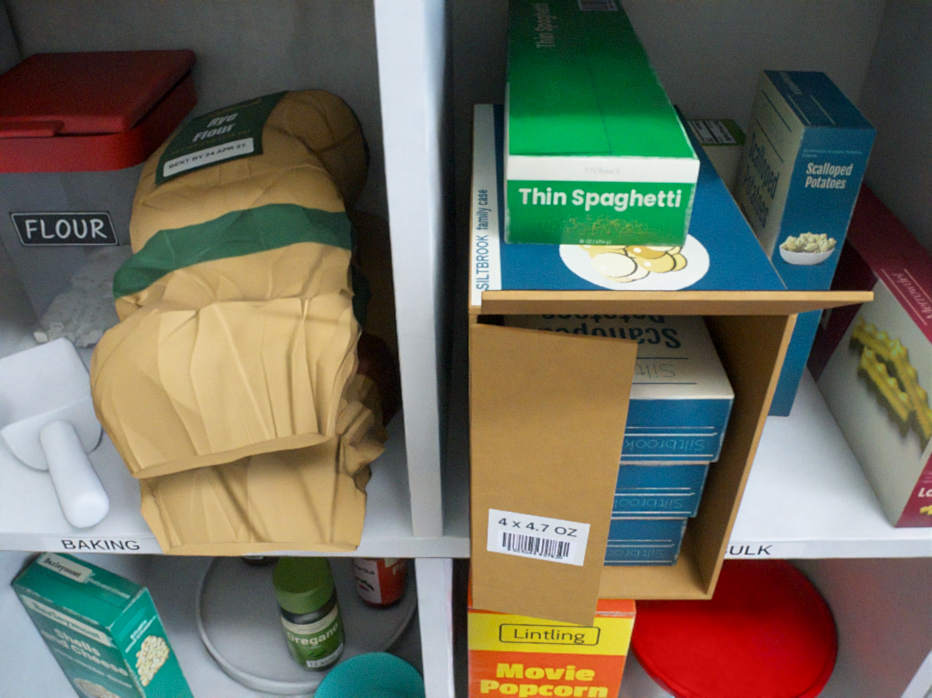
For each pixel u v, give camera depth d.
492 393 0.273
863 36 0.506
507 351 0.261
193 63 0.512
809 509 0.399
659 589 0.358
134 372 0.317
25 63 0.495
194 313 0.320
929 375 0.356
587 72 0.351
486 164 0.356
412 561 0.713
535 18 0.432
